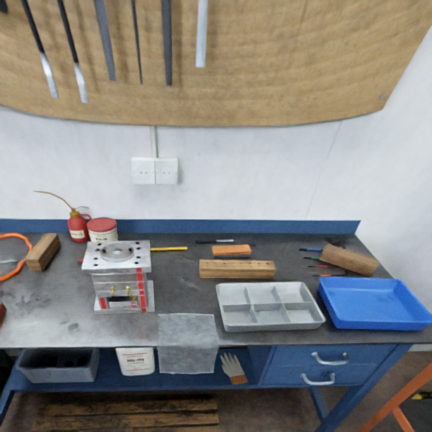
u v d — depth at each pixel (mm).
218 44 874
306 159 1101
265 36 876
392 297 1014
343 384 1138
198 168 1110
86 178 1124
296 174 1137
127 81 908
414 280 1550
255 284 990
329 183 1167
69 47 880
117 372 1635
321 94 953
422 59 991
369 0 882
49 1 851
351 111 988
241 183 1155
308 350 968
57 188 1148
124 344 848
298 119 983
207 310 955
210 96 931
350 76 942
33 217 1231
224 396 1736
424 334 898
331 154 1095
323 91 950
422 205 1263
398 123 1064
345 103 974
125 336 869
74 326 893
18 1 858
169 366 926
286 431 1596
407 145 1109
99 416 1634
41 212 1216
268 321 923
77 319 914
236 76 909
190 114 957
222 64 893
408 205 1256
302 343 864
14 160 1081
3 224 1244
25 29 875
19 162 1084
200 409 1629
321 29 886
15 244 1208
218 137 1038
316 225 1291
